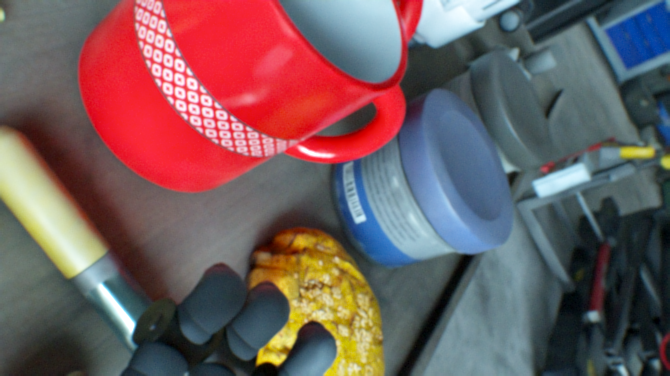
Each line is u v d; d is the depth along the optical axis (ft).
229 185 0.831
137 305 0.600
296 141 0.693
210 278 0.414
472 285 7.352
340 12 0.765
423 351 0.999
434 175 0.856
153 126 0.650
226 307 0.410
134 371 0.381
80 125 0.683
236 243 0.802
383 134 0.786
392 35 0.715
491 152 1.053
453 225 0.874
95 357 0.600
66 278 0.606
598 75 19.158
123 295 0.594
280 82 0.570
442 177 0.867
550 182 8.065
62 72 0.690
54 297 0.590
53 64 0.684
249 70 0.567
